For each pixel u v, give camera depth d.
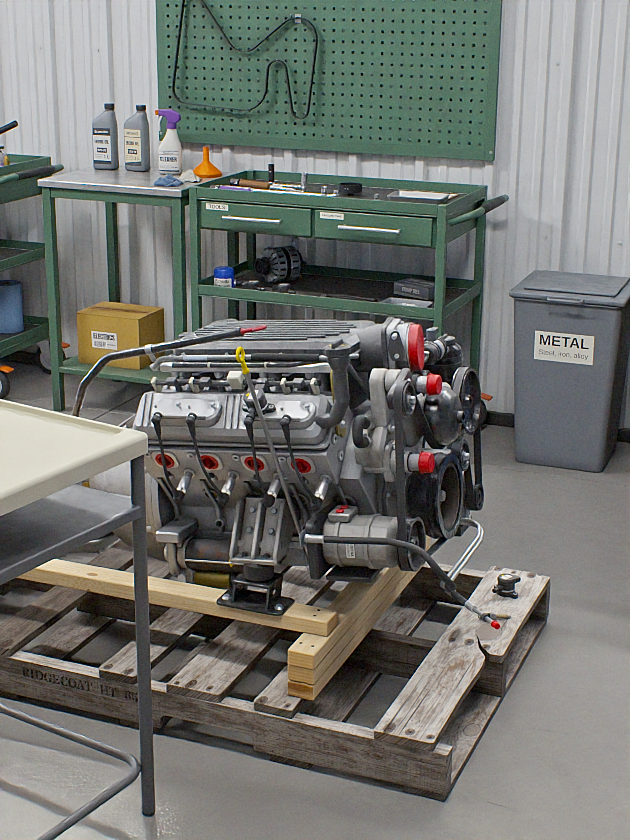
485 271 5.089
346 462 3.016
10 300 5.677
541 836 2.748
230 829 2.760
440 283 4.596
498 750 3.051
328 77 5.086
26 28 5.559
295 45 5.100
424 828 2.770
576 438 4.736
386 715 2.927
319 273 5.297
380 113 5.048
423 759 2.844
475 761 3.007
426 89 4.957
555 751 3.049
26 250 5.756
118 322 5.252
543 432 4.774
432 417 3.045
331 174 5.228
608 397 4.651
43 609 3.397
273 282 5.129
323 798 2.867
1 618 3.648
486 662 3.223
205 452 3.048
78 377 5.813
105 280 5.756
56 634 3.522
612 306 4.532
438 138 4.991
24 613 3.375
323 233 4.708
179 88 5.330
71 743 3.062
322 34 5.048
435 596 3.725
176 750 3.038
